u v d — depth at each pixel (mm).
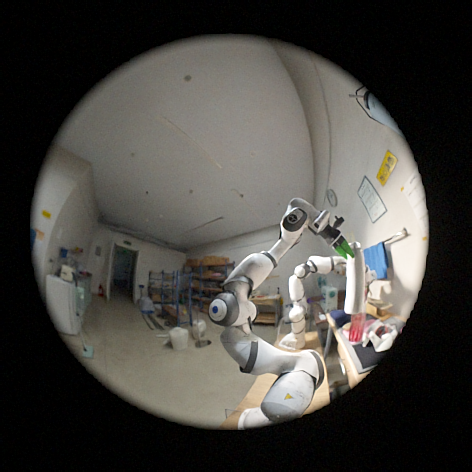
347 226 807
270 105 568
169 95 381
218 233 3808
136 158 1005
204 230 3548
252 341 195
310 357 99
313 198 1990
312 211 333
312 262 585
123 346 432
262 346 174
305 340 436
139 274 3184
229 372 551
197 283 3754
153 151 1008
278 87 333
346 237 868
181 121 731
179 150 1107
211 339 1417
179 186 1747
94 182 956
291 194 1972
